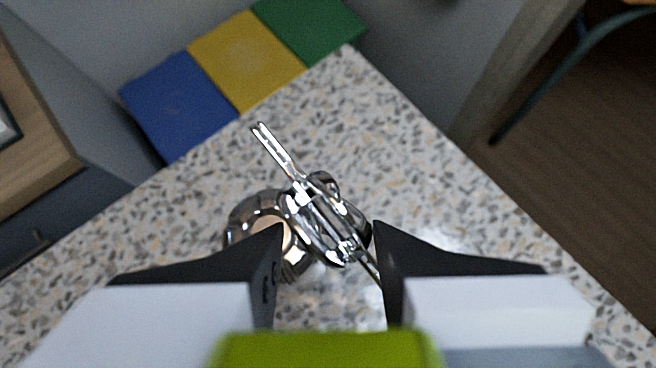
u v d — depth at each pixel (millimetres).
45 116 489
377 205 473
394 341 51
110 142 697
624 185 1320
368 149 501
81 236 474
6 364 424
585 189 1320
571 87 1470
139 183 677
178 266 96
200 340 67
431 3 816
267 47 1012
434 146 499
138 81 989
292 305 434
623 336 409
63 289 452
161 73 995
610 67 1495
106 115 829
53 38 825
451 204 470
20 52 591
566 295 76
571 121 1417
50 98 564
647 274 1211
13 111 491
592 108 1433
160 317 73
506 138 1403
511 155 1378
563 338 75
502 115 1438
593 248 1247
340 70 548
